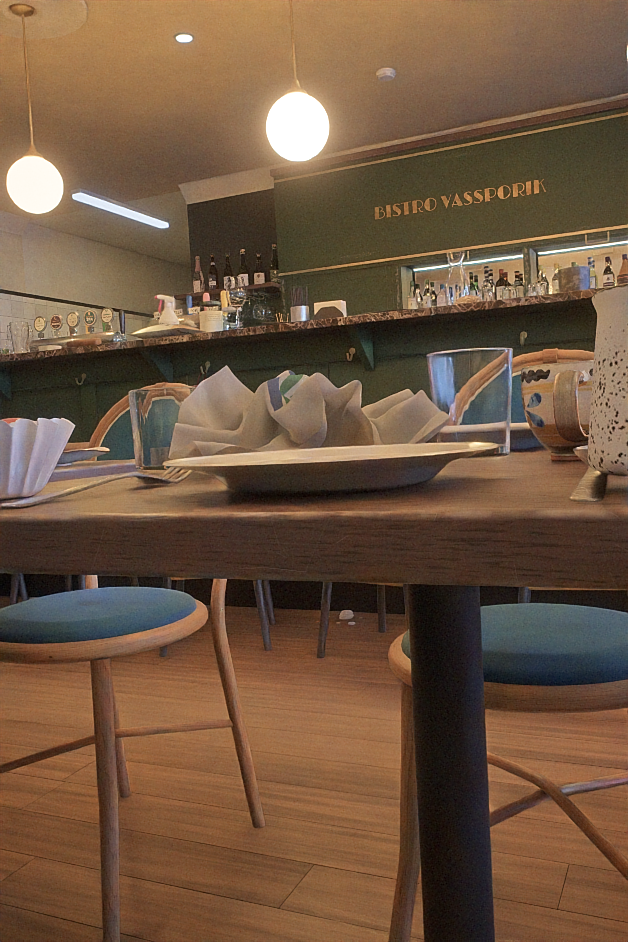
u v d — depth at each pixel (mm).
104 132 5480
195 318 3892
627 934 1213
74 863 1501
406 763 1070
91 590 1575
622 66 4877
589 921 1249
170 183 6678
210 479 611
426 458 398
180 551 369
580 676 952
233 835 1573
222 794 1753
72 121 5259
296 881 1402
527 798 1151
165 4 3887
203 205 6755
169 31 4151
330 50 4459
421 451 515
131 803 1733
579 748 1890
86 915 1336
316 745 1993
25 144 5621
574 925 1241
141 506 413
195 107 5141
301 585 3472
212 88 4870
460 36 4379
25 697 2490
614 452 338
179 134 5592
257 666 2681
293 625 3206
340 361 3329
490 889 684
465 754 664
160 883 1419
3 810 1733
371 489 423
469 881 669
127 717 2264
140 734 1505
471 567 317
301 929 1268
